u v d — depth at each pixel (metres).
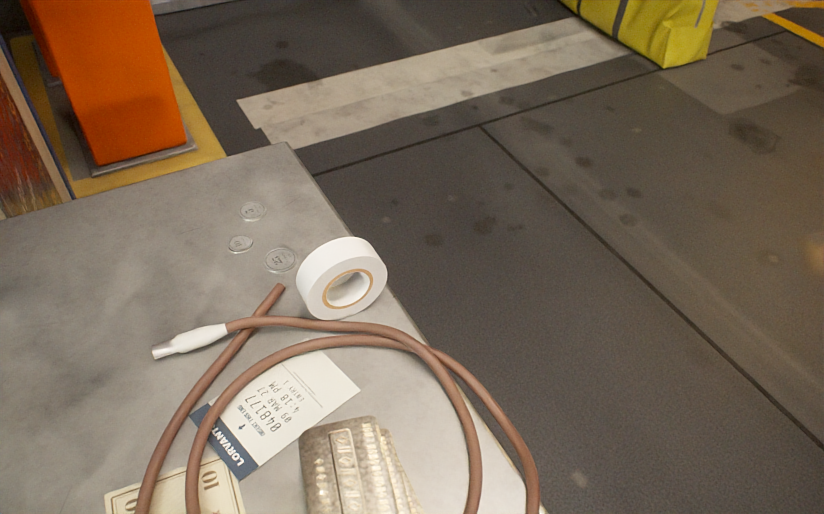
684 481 1.348
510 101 2.369
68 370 0.389
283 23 2.734
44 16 1.477
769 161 2.168
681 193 2.027
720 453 1.396
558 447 1.391
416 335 0.418
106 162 1.792
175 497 0.336
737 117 2.354
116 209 0.492
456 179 2.032
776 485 1.350
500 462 0.358
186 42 2.585
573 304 1.682
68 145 1.882
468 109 2.320
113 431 0.362
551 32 2.772
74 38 1.540
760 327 1.652
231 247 0.466
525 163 2.105
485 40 2.696
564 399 1.477
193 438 0.361
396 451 0.360
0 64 1.179
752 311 1.690
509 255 1.801
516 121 2.277
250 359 0.400
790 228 1.930
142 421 0.367
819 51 2.751
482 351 1.564
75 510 0.330
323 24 2.742
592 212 1.945
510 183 2.028
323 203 0.506
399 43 2.650
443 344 1.574
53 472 0.344
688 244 1.862
